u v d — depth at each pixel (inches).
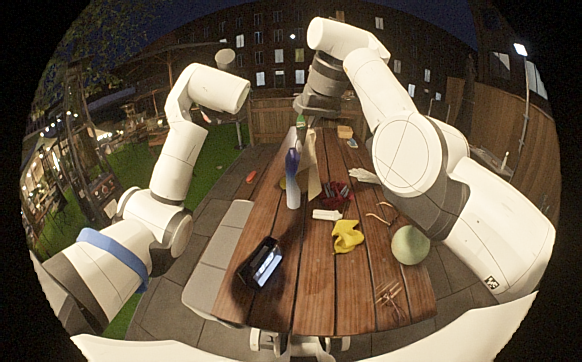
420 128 3.87
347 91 171.27
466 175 3.38
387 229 25.75
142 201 7.60
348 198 32.64
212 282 28.63
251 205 49.48
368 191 35.06
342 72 10.23
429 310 12.25
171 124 8.23
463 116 58.70
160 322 27.78
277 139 134.03
